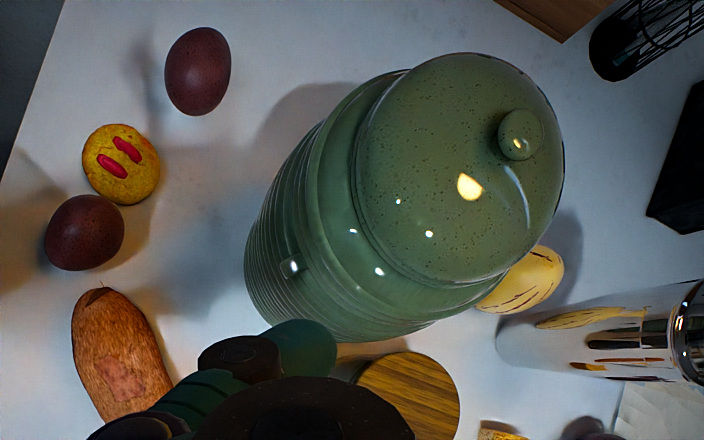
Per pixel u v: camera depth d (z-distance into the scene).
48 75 0.354
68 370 0.373
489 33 0.427
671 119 0.476
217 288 0.393
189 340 0.391
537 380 0.466
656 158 0.475
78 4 0.355
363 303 0.222
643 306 0.304
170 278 0.384
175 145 0.377
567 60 0.446
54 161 0.359
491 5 0.425
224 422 0.051
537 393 0.467
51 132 0.357
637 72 0.463
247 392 0.055
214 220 0.388
